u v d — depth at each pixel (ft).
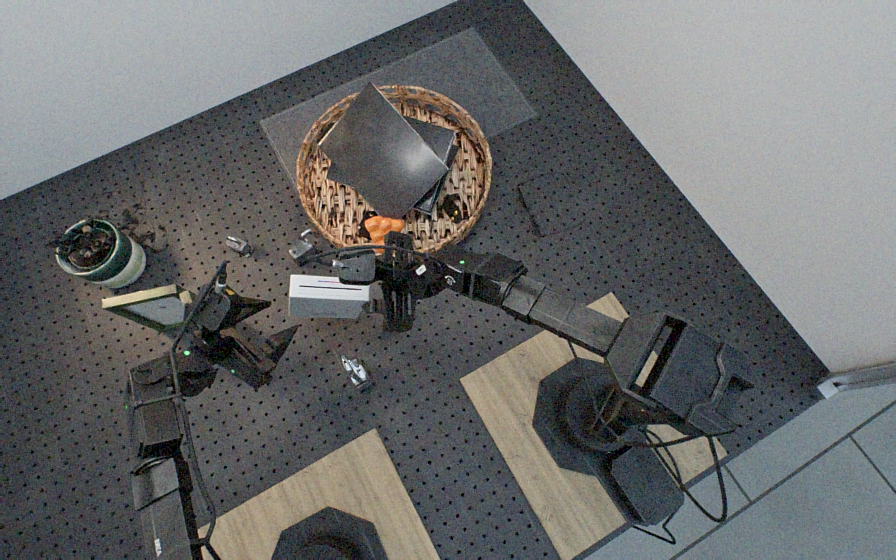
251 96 3.789
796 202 2.674
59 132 3.303
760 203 2.896
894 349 2.571
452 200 3.236
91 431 2.969
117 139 3.573
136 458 1.657
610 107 3.717
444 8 4.067
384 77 3.819
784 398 2.988
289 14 3.425
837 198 2.453
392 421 2.969
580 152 3.587
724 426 1.513
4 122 3.064
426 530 2.768
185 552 1.498
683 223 3.387
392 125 3.063
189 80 3.465
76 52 2.932
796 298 2.997
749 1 2.372
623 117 3.646
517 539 2.748
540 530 2.762
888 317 2.515
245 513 2.783
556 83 3.798
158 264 3.329
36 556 2.747
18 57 2.798
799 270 2.876
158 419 1.650
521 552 2.726
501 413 2.950
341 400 3.014
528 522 2.776
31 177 3.481
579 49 3.726
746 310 3.175
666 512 2.600
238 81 3.677
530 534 2.756
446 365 3.078
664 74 3.083
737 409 2.969
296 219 3.431
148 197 3.503
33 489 2.864
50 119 3.196
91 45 2.941
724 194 3.116
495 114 3.691
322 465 2.864
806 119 2.400
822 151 2.406
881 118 2.102
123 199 3.500
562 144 3.612
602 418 2.381
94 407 3.017
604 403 2.521
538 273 3.276
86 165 3.598
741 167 2.894
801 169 2.553
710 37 2.660
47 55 2.865
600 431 2.391
